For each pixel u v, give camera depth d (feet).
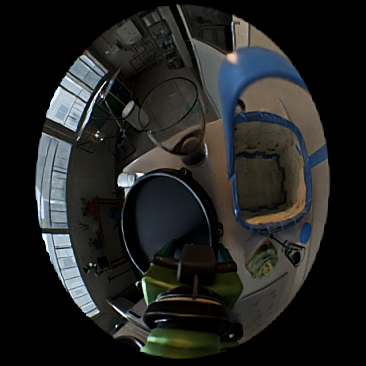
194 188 0.561
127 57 4.137
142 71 6.444
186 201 0.637
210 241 0.500
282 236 0.448
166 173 0.621
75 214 2.029
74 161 2.305
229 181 0.732
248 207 0.660
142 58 5.023
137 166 1.022
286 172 0.452
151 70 6.175
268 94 0.590
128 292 2.899
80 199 2.470
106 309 1.157
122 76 4.613
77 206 2.231
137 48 3.589
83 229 2.244
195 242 0.588
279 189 0.540
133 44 3.124
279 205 0.490
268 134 0.444
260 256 0.354
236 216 0.359
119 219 4.061
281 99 0.416
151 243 0.681
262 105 0.826
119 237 4.130
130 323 0.895
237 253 0.635
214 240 0.495
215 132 0.805
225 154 0.762
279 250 0.471
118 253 3.656
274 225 0.278
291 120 0.400
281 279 0.330
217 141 0.792
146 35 2.759
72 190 2.083
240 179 0.691
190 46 4.049
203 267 0.208
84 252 1.858
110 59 3.228
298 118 0.285
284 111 0.433
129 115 3.775
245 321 0.325
